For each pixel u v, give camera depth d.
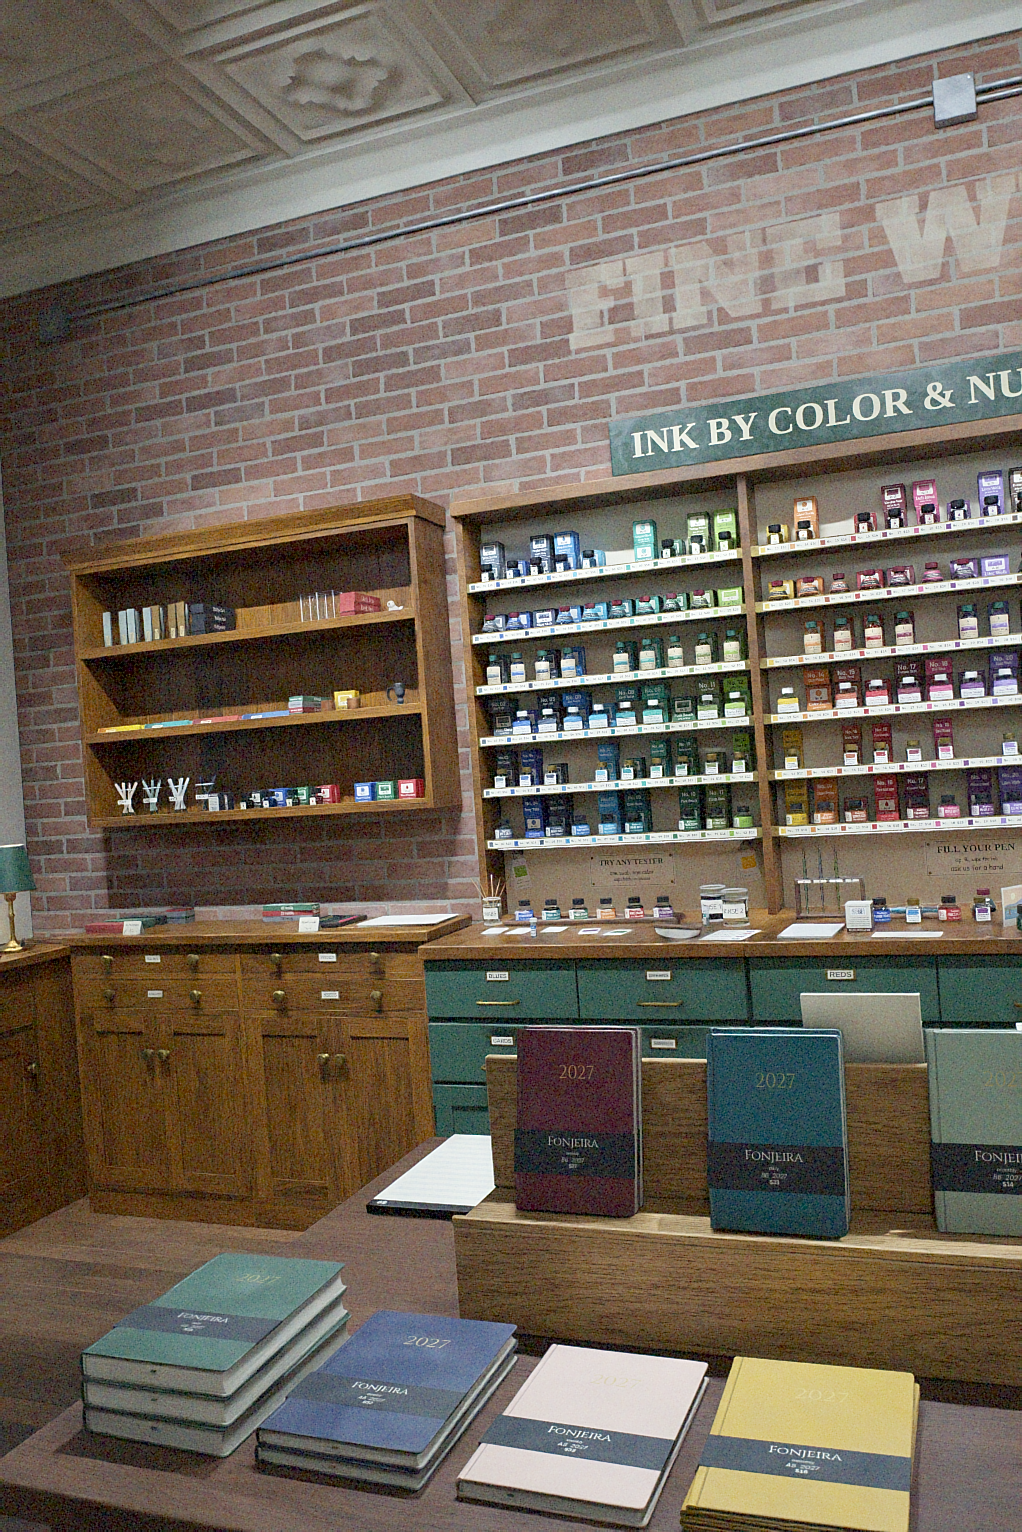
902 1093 1.104
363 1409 0.958
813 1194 1.065
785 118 3.270
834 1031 1.108
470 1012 3.006
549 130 3.482
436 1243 1.364
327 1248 1.372
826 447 3.047
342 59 3.190
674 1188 1.184
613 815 3.391
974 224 3.103
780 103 3.274
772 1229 1.072
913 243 3.159
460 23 3.085
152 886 4.085
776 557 3.218
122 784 3.934
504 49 3.218
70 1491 0.921
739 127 3.317
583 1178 1.161
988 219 3.091
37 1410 2.581
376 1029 3.414
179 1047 3.667
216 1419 0.961
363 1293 1.245
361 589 3.757
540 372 3.544
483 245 3.599
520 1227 1.126
